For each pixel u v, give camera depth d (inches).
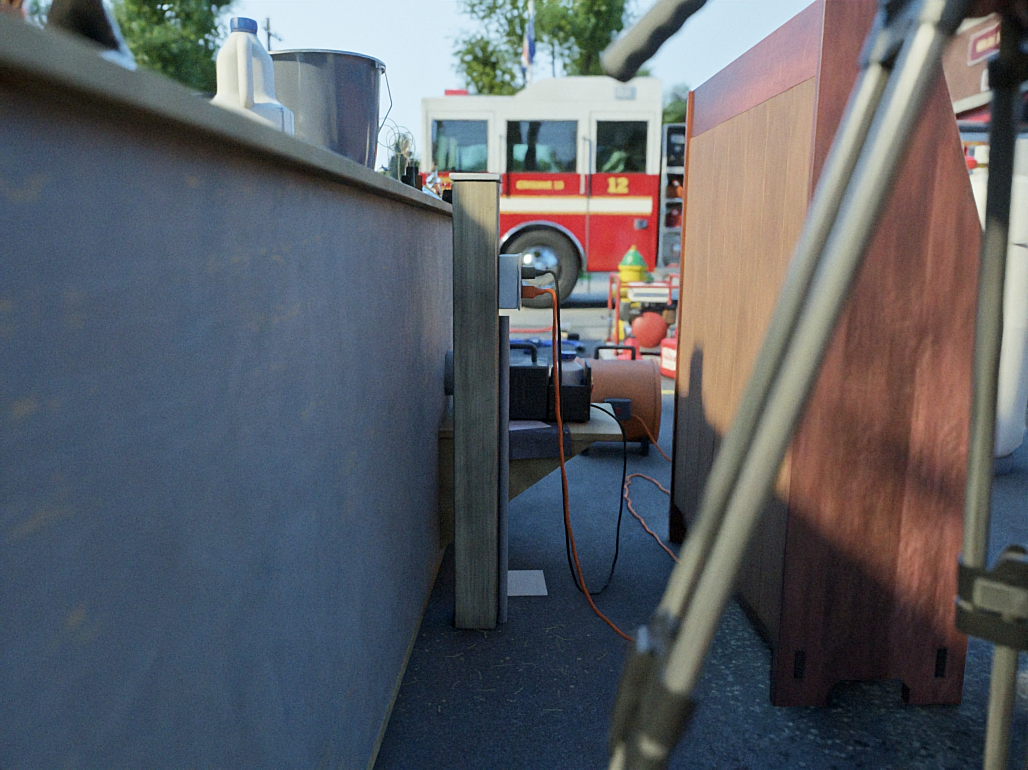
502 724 53.99
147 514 20.56
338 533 39.96
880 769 49.71
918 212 50.63
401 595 58.36
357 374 43.50
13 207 15.21
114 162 18.73
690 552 22.01
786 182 55.00
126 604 19.59
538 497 102.71
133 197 19.62
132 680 19.94
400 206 55.52
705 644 18.59
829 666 55.88
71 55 15.03
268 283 29.28
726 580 18.23
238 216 26.33
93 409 18.02
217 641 25.16
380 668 51.06
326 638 38.02
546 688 58.43
